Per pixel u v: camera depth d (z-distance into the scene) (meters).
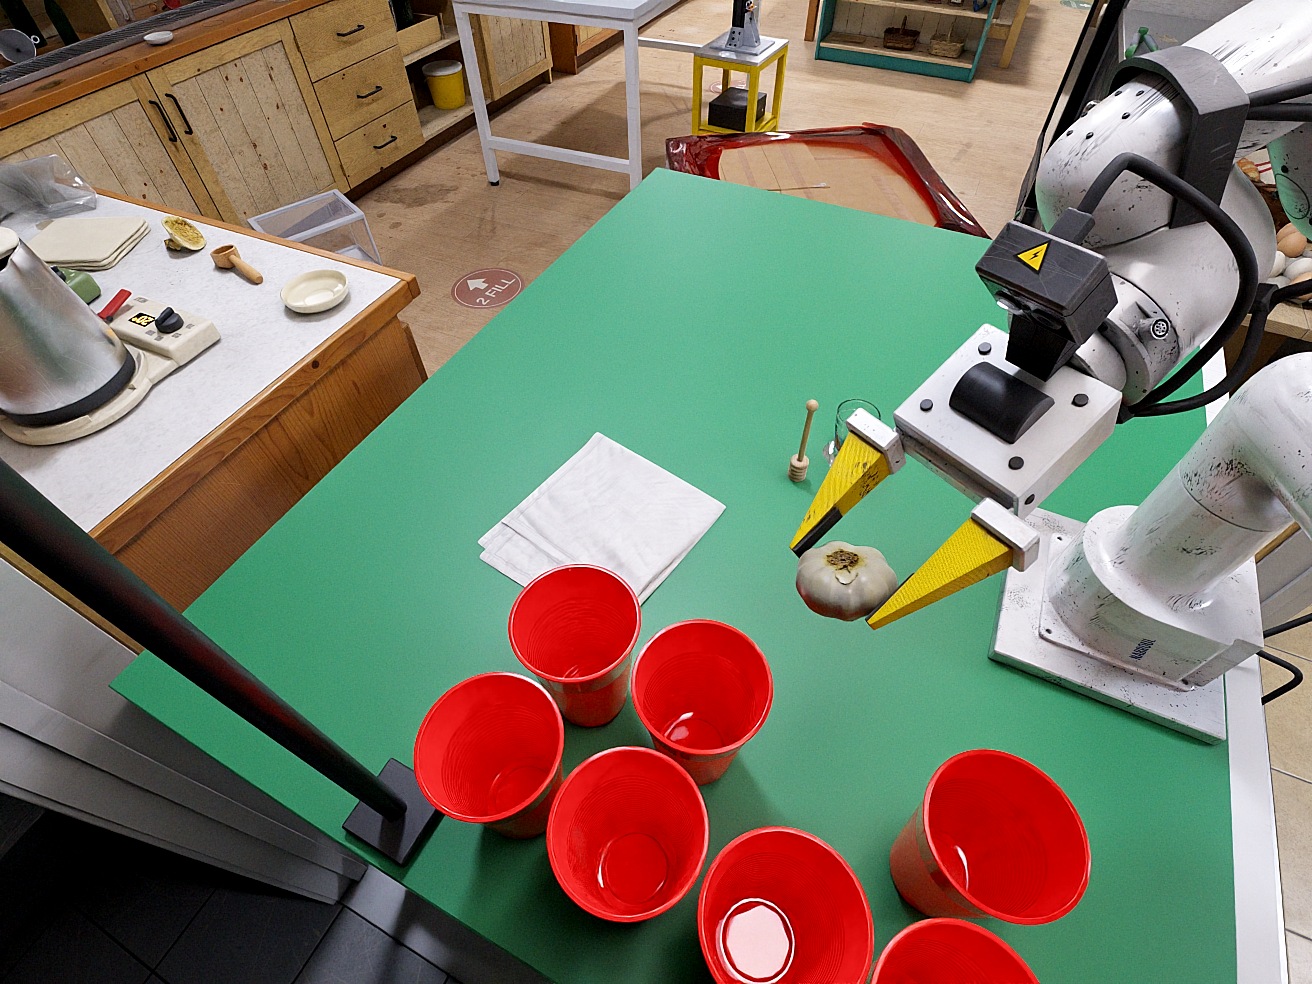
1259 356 1.523
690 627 0.459
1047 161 0.291
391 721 0.549
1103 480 0.711
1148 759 0.520
